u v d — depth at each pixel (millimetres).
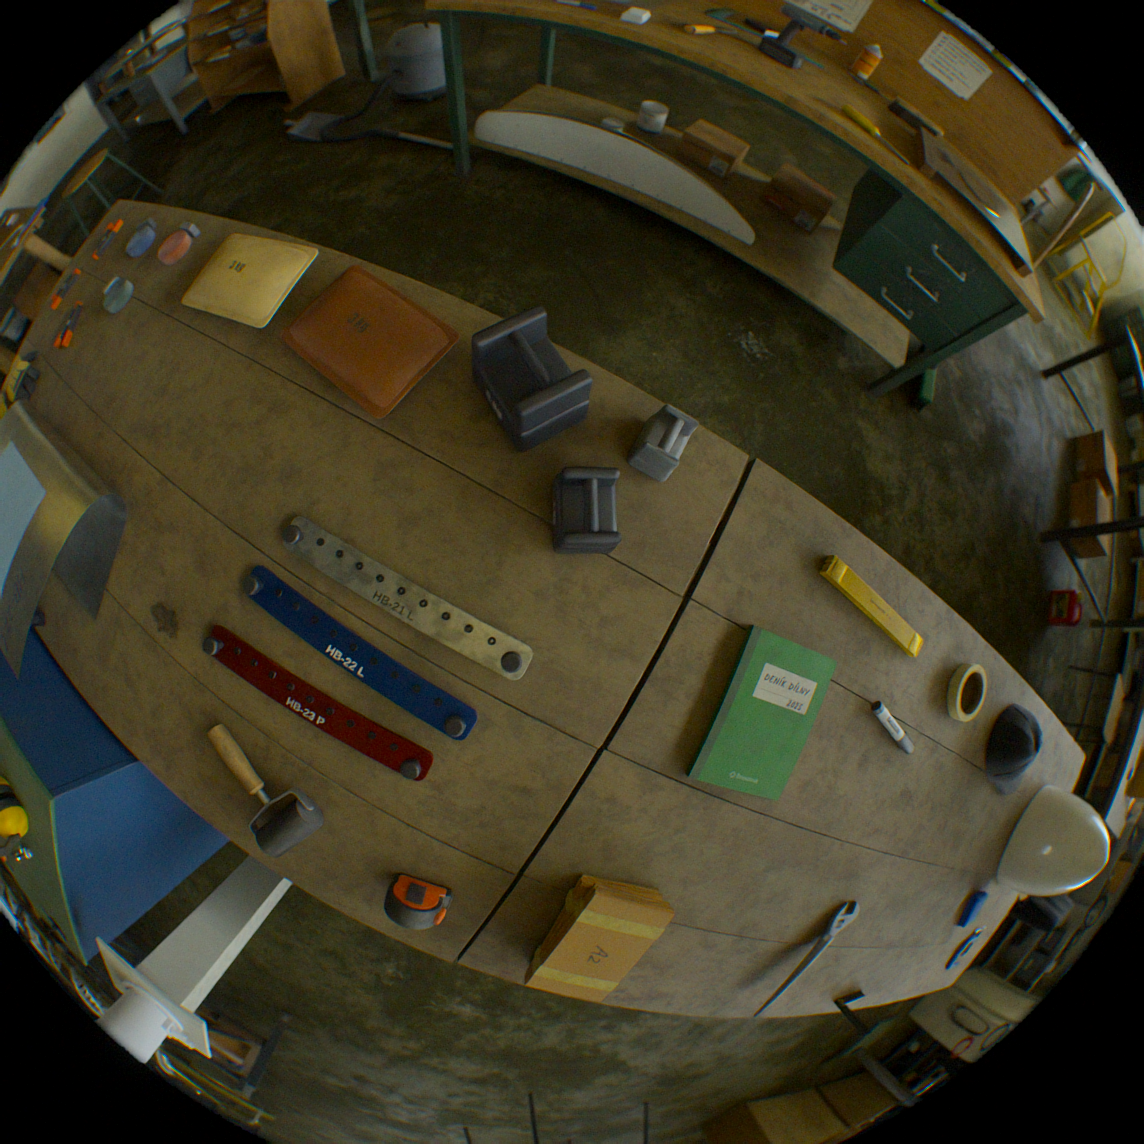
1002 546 1509
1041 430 1632
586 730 520
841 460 1450
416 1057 1083
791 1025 1218
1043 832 469
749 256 1312
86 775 354
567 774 513
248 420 518
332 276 545
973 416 1555
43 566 344
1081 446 1618
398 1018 1116
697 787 523
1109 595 1465
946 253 767
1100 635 1597
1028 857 470
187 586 491
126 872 442
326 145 1422
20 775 246
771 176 1581
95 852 349
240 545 504
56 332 490
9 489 346
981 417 1562
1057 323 1830
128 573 482
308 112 1364
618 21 605
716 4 685
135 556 486
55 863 235
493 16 660
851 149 684
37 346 482
